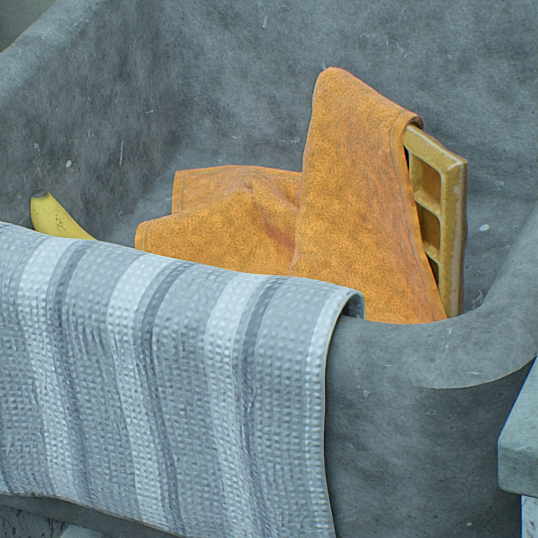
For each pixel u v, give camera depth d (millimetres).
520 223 1249
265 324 871
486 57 1199
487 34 1187
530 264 891
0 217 1172
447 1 1186
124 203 1334
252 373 883
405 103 1260
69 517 1108
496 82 1208
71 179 1252
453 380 840
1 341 984
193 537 1023
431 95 1244
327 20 1248
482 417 857
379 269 1149
